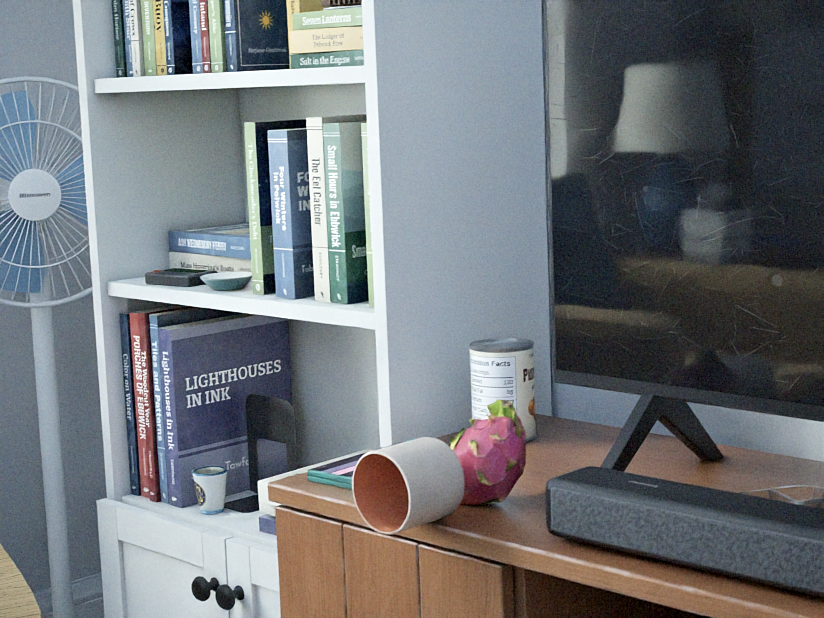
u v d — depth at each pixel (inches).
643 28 60.30
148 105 88.65
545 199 77.60
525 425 70.21
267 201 78.93
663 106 60.10
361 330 87.93
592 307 63.97
